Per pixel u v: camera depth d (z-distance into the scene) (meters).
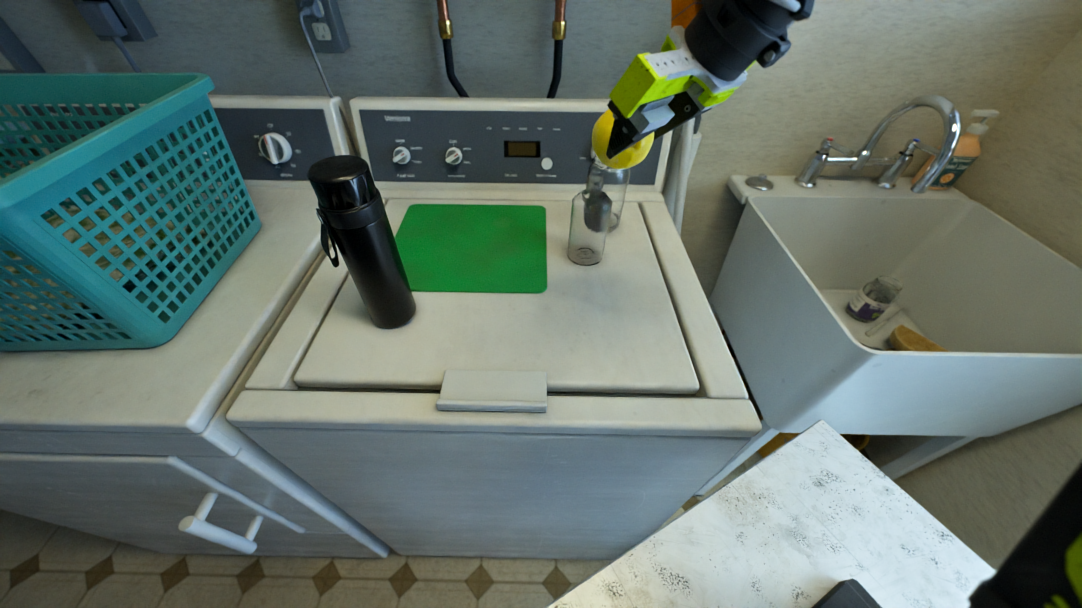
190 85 0.547
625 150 0.352
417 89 0.890
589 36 0.807
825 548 0.357
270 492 0.650
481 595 1.070
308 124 0.786
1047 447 0.822
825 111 0.908
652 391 0.505
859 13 0.770
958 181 1.004
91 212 0.430
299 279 0.671
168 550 1.072
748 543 0.360
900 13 0.769
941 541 0.362
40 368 0.514
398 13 0.785
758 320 0.898
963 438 0.899
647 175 0.829
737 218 1.134
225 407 0.513
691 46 0.273
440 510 0.748
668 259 0.683
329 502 0.783
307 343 0.550
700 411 0.473
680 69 0.258
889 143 0.961
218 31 0.814
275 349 0.538
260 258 0.681
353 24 0.800
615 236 0.730
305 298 0.610
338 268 0.662
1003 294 0.865
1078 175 0.782
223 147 0.656
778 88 0.874
